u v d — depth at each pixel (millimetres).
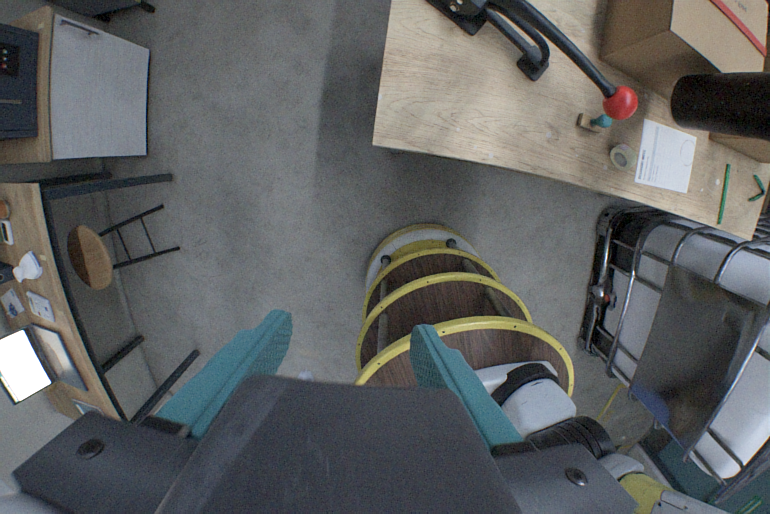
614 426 2055
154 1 877
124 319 1443
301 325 1522
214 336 1551
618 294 1240
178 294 1445
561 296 1499
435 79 429
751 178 478
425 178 1258
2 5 360
